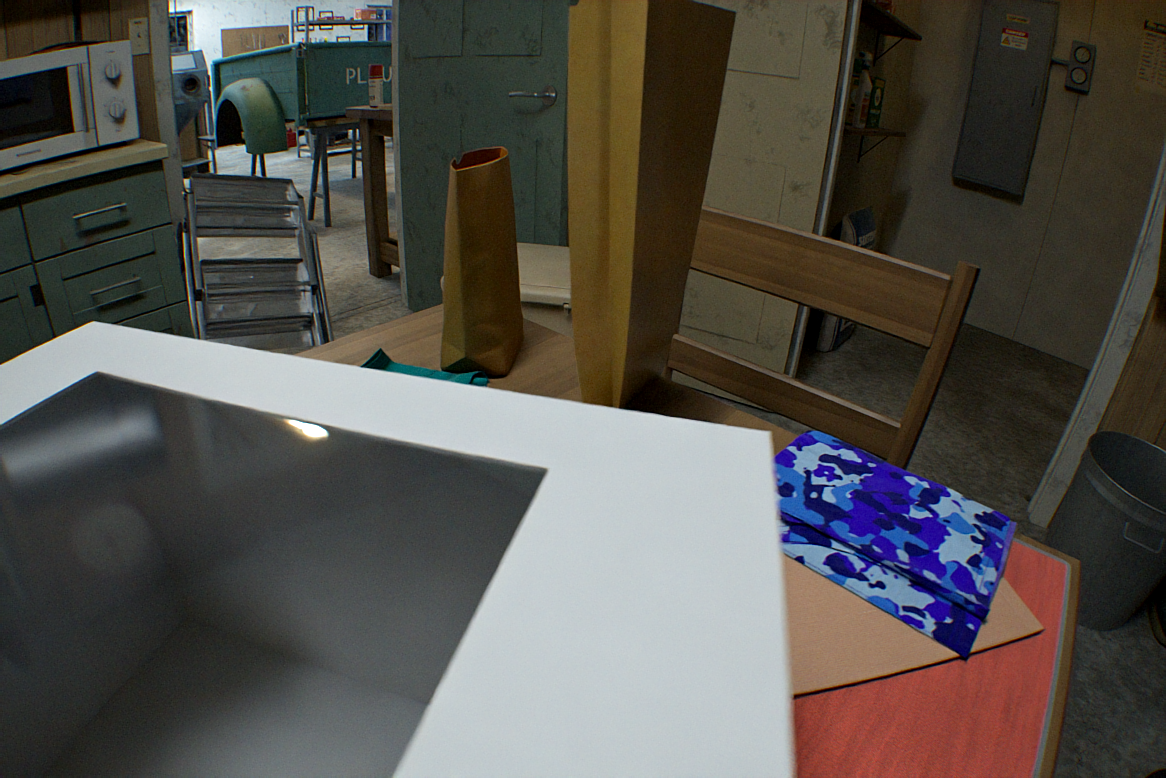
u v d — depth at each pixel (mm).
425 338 663
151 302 1220
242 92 3443
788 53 1523
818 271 672
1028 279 2722
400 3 1957
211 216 1720
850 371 2380
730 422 553
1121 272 2381
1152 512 1012
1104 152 2249
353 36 9244
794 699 298
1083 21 2075
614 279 431
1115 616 1152
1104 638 1165
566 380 601
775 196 1721
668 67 405
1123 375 1289
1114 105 2134
